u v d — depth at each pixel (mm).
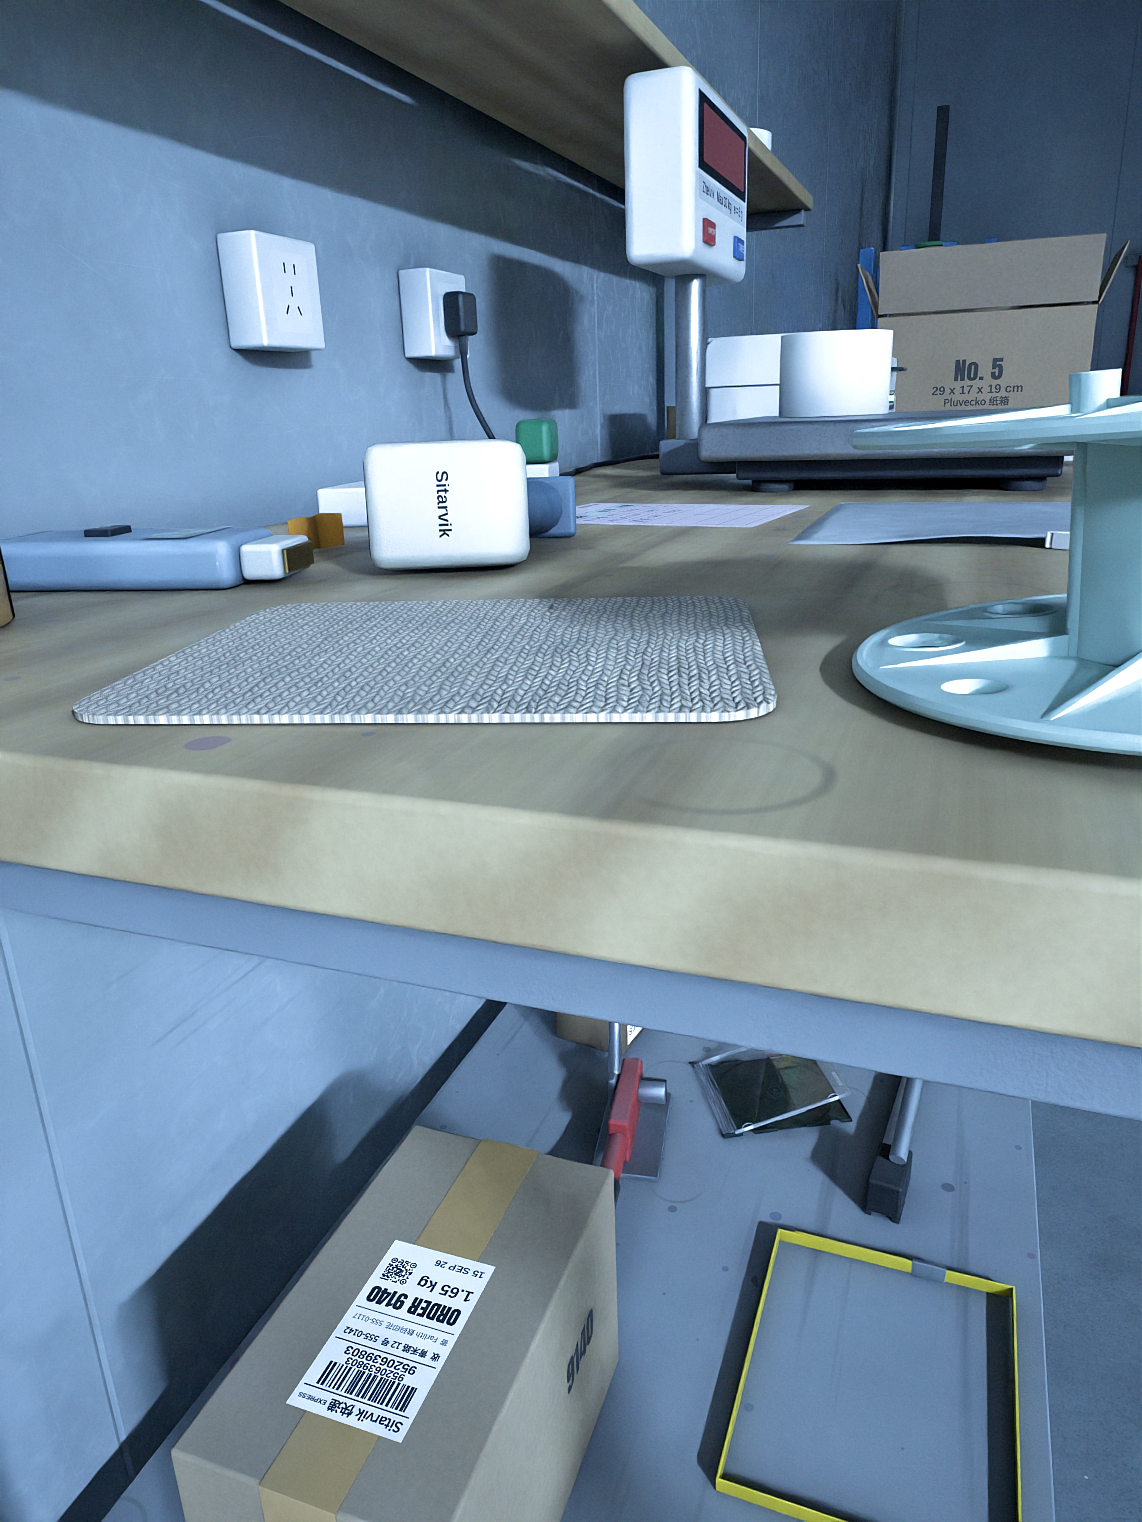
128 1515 730
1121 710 249
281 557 536
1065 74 4887
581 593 490
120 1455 815
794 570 532
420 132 1066
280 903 263
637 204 927
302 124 888
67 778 277
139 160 725
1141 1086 232
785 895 211
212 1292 906
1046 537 570
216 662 366
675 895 220
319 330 876
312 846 253
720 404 1364
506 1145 802
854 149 4043
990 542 603
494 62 920
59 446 682
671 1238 954
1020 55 4927
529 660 352
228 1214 918
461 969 293
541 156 1347
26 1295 715
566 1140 1086
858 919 207
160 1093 824
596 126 1145
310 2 770
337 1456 568
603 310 1606
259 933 318
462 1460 563
